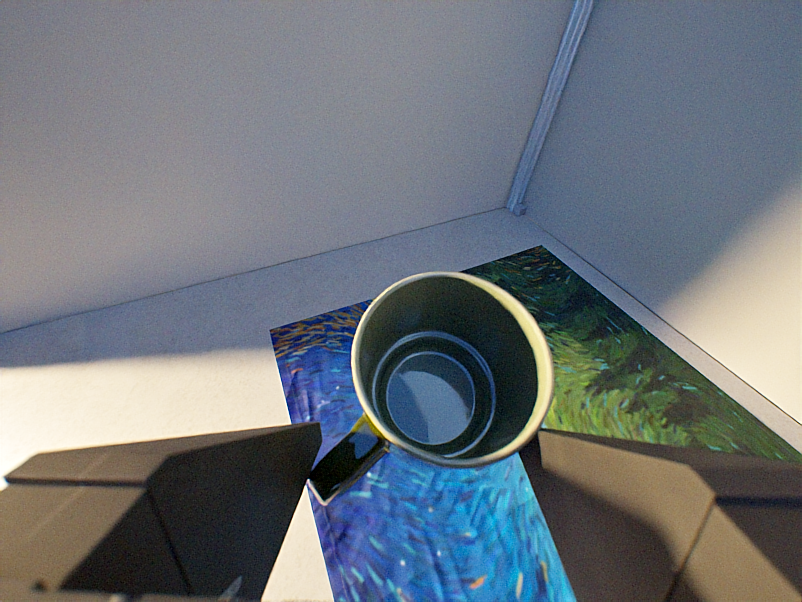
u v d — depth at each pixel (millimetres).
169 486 54
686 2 330
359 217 495
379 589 238
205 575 63
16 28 235
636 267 458
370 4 319
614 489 68
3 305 358
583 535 81
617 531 67
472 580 244
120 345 373
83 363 355
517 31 405
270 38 303
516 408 146
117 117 293
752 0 291
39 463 53
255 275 467
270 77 324
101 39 257
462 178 536
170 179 346
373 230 527
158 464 52
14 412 314
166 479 53
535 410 121
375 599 234
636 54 382
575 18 418
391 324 169
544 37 427
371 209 495
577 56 445
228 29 286
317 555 250
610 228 475
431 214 561
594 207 488
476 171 539
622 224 457
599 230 492
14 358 355
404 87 390
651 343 414
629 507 63
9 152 278
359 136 407
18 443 295
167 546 54
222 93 315
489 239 559
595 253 510
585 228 513
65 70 260
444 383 197
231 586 72
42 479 50
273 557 93
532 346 137
